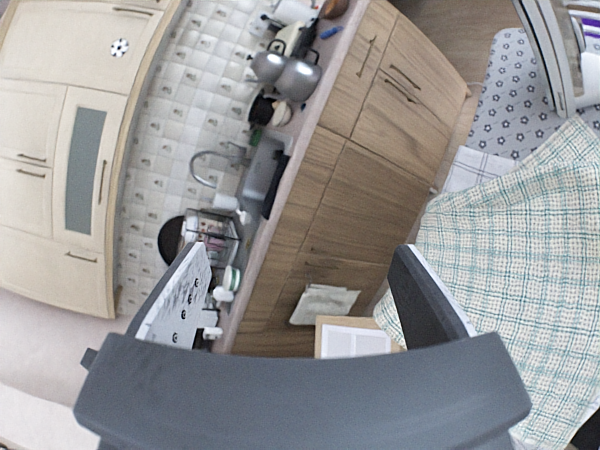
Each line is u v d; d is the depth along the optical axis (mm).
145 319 57
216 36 969
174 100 1046
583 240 138
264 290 1044
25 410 227
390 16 699
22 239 676
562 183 166
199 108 1119
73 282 895
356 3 632
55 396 591
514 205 229
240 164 1237
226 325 1105
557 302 159
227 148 1272
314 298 1099
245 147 1209
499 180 240
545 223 193
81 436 311
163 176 1193
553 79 130
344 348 430
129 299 1392
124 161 985
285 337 1243
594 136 123
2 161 496
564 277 158
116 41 584
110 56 605
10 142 495
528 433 117
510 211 235
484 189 261
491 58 264
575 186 148
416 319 76
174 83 1006
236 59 1069
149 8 579
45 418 266
